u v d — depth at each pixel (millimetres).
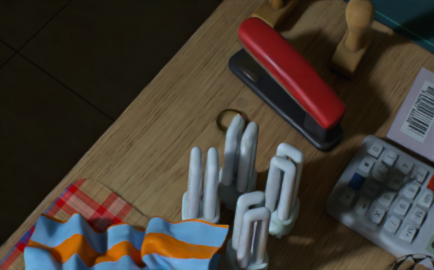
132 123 975
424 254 889
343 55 1029
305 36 1065
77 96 2226
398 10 1096
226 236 850
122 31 2356
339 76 1035
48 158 2117
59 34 2334
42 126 2167
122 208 913
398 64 1052
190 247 838
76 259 841
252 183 897
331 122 944
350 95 1020
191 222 860
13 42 2308
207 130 978
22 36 2321
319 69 1038
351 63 1023
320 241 910
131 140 963
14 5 2379
